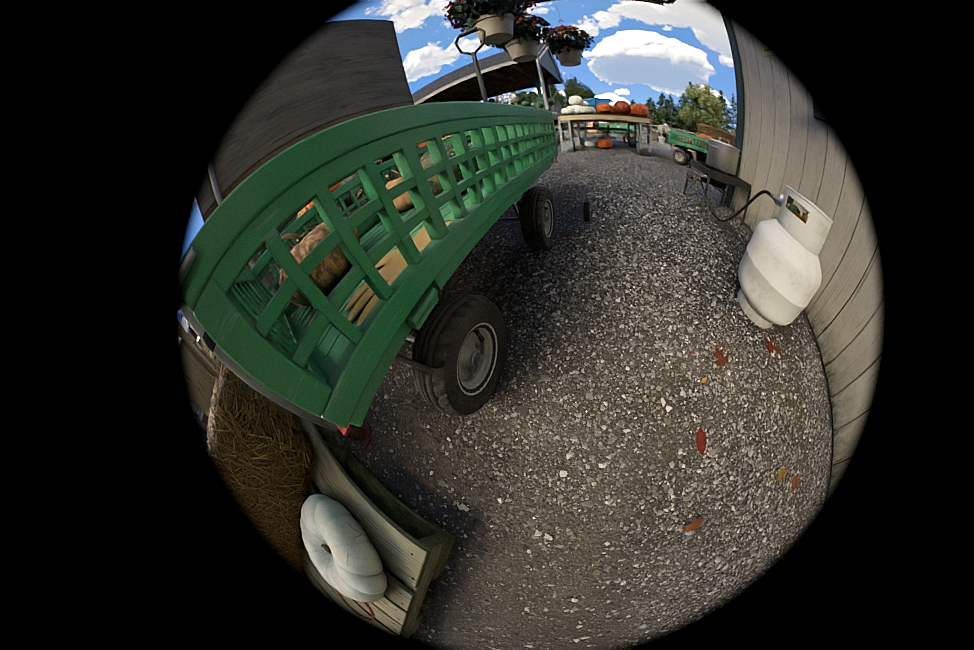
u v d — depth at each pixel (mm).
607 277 666
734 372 358
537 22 416
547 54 2035
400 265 261
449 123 169
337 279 280
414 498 297
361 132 82
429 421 441
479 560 192
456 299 352
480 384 413
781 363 296
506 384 487
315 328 92
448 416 447
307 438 256
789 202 192
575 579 141
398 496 296
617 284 640
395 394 502
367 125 83
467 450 386
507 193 346
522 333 580
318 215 335
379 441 401
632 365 457
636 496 257
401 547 135
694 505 194
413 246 180
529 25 451
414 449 390
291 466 137
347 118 308
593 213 992
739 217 866
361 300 215
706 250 679
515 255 836
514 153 365
